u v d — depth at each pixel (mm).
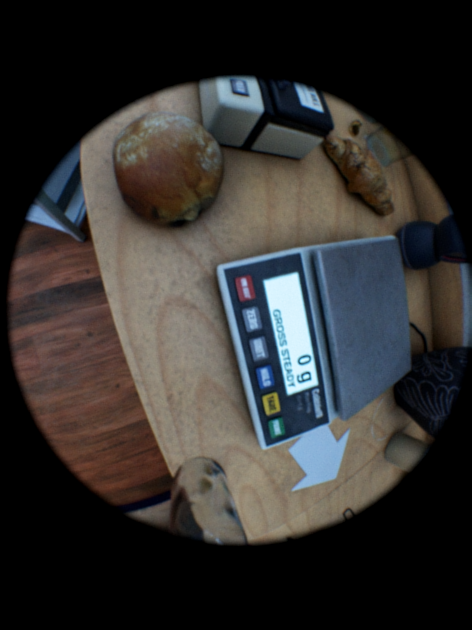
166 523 948
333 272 201
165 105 186
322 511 305
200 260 210
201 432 217
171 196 154
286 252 200
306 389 218
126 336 186
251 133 194
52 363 847
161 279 196
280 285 201
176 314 203
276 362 208
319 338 217
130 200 159
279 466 260
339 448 303
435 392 261
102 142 166
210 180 168
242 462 238
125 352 186
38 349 820
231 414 230
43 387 828
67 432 868
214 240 215
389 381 250
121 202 179
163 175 142
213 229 214
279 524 269
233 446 232
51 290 838
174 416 205
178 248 201
